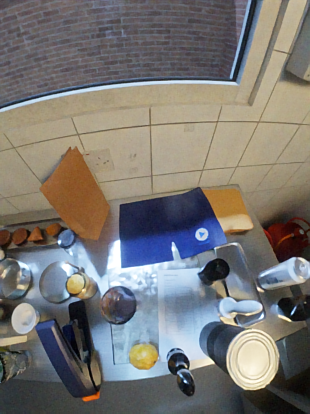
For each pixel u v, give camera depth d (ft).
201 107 1.290
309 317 1.001
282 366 1.915
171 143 1.568
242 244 1.755
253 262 1.632
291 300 1.263
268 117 1.432
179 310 1.391
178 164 1.826
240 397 2.559
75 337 1.052
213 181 2.198
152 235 1.820
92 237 1.781
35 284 1.486
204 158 1.807
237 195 2.042
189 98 1.277
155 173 1.889
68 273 1.524
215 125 1.459
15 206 1.911
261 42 0.917
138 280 1.551
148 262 1.647
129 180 1.915
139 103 1.255
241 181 2.304
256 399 2.069
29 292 1.434
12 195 1.735
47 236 1.804
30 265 1.598
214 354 0.878
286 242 3.187
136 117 1.286
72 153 1.276
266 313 1.333
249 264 1.622
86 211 1.559
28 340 1.175
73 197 1.355
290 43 0.860
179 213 1.986
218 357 0.812
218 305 1.293
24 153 1.330
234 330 0.864
